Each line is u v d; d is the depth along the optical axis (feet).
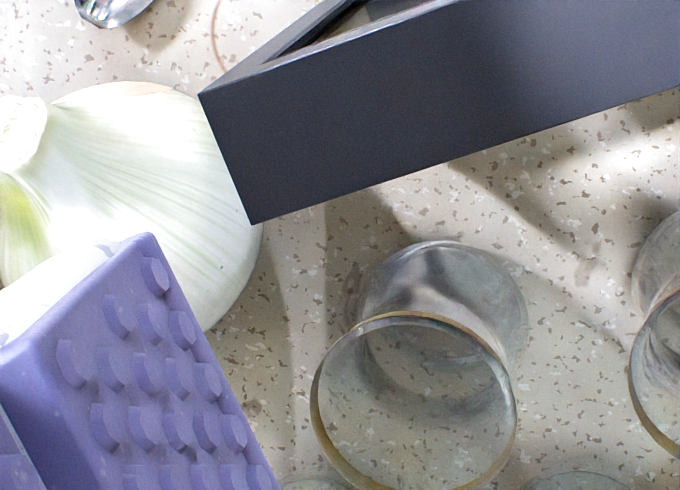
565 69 0.848
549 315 1.327
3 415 0.247
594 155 1.266
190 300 1.167
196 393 0.304
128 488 0.254
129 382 0.274
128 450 0.261
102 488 0.248
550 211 1.292
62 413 0.245
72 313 0.262
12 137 1.078
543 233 1.301
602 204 1.280
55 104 1.157
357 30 0.896
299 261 1.361
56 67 1.343
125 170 1.125
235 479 0.300
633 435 1.352
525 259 1.313
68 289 0.277
